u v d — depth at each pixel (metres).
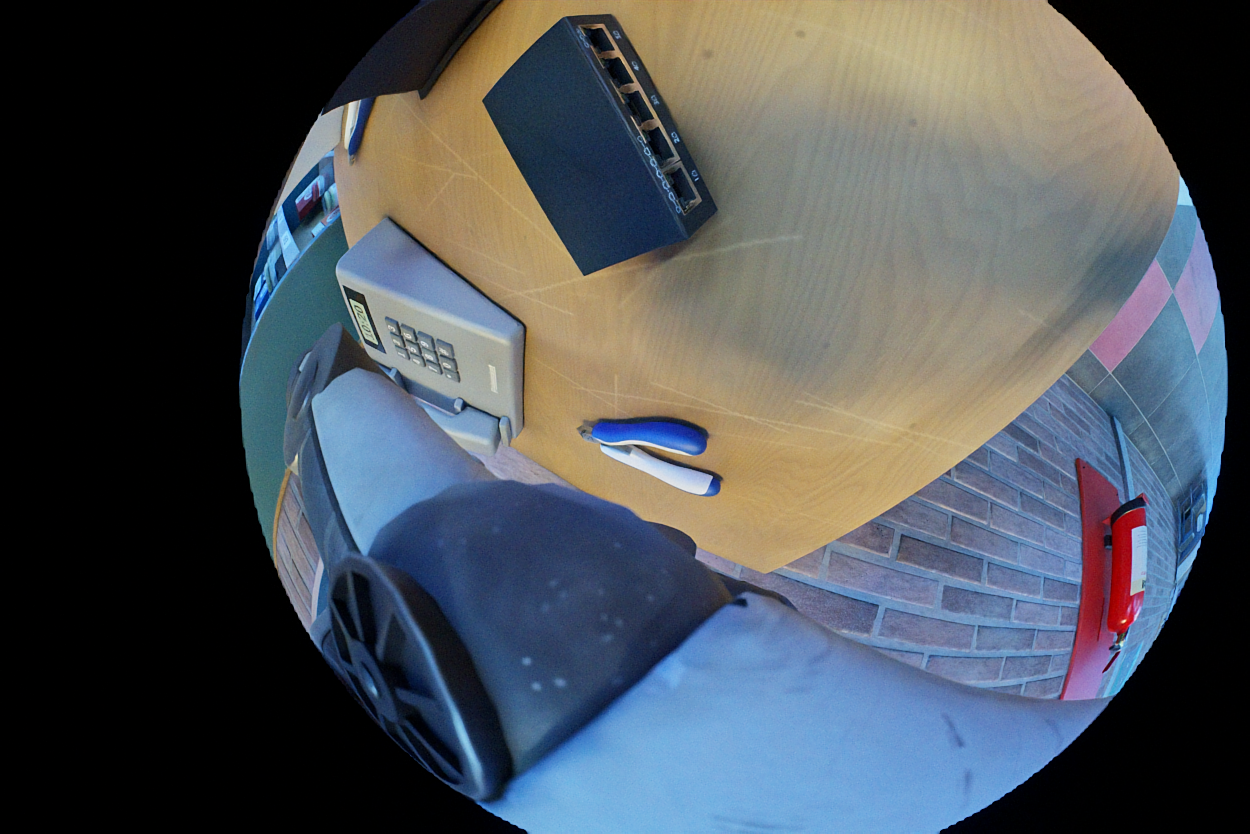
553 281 0.193
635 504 0.410
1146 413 0.879
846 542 0.506
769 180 0.119
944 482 0.607
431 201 0.174
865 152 0.100
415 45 0.053
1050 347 0.117
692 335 0.188
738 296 0.161
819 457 0.225
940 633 0.437
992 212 0.095
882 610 0.453
